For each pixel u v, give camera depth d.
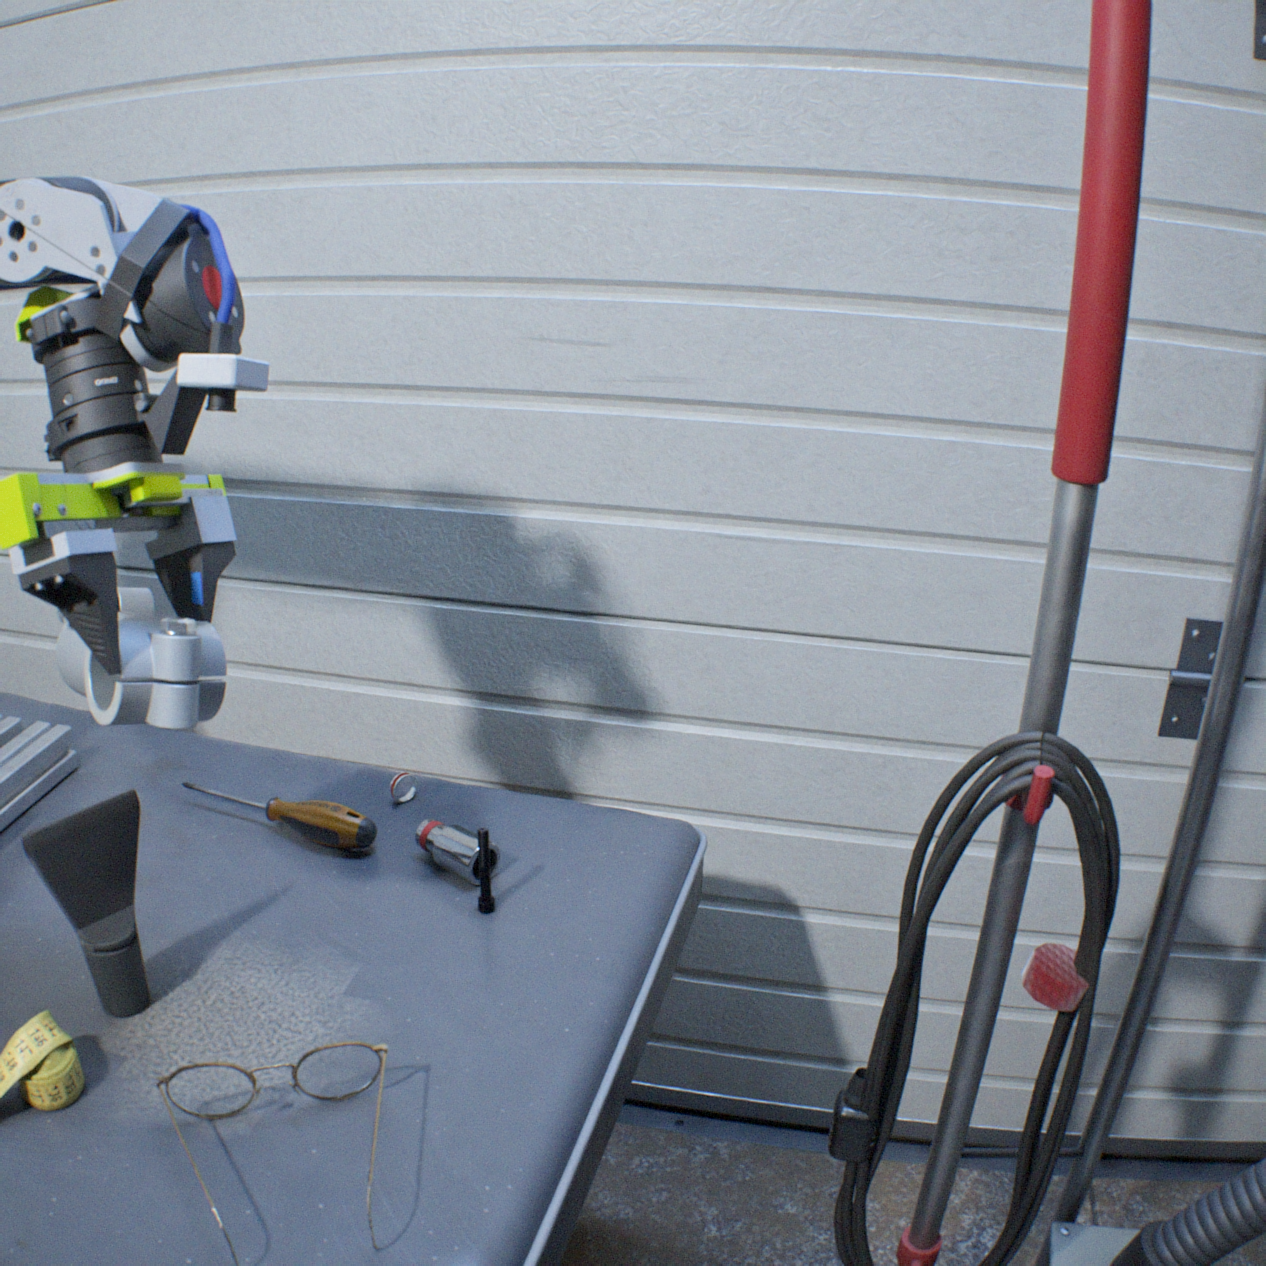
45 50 0.954
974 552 0.961
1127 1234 0.804
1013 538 0.948
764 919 1.131
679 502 0.996
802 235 0.895
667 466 0.987
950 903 1.083
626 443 0.987
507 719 1.108
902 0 0.813
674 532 1.007
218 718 1.182
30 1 0.937
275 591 1.111
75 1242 0.461
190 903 0.747
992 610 0.973
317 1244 0.488
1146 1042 1.098
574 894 0.787
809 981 1.148
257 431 1.053
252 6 0.907
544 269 0.946
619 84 0.879
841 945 1.125
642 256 0.927
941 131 0.844
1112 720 0.986
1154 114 0.803
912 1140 1.209
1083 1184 0.822
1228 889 1.020
